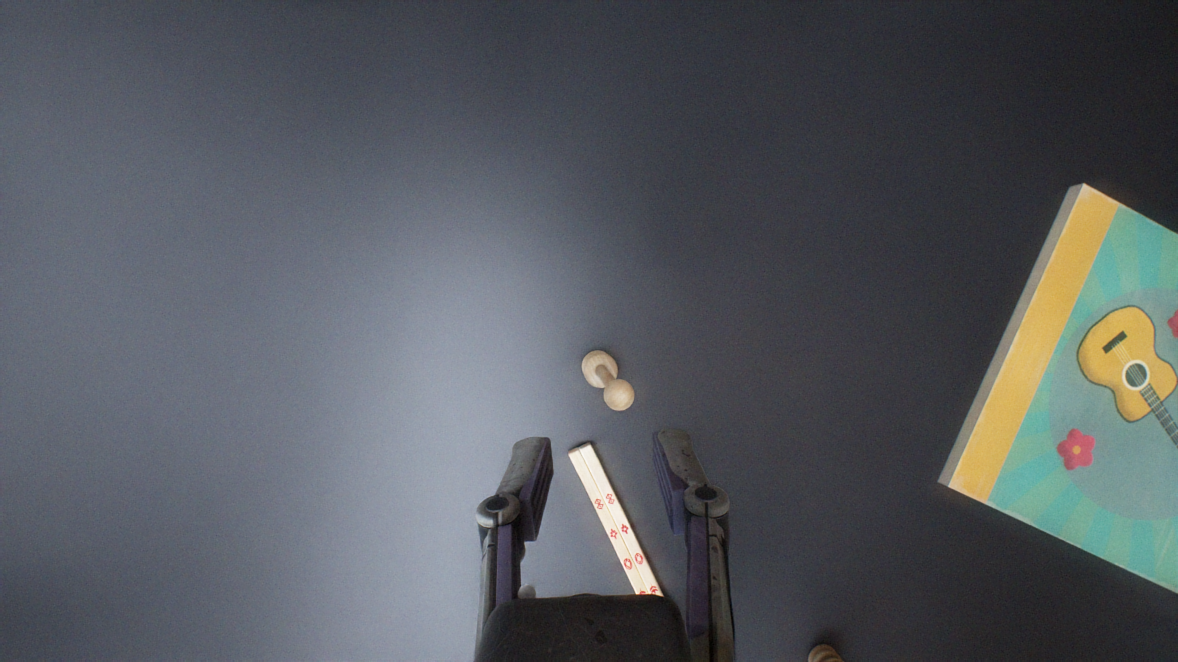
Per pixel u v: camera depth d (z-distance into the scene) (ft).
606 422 0.888
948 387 0.944
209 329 0.825
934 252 0.935
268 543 0.841
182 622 0.832
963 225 0.939
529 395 0.874
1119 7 0.956
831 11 0.906
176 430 0.824
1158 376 0.953
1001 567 0.963
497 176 0.860
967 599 0.958
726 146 0.895
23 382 0.802
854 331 0.925
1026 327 0.926
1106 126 0.960
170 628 0.831
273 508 0.841
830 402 0.924
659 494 0.899
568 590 0.889
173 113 0.812
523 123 0.862
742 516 0.914
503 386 0.870
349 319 0.844
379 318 0.848
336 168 0.836
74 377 0.808
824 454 0.925
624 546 0.870
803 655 0.931
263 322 0.832
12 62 0.789
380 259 0.846
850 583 0.936
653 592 0.877
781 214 0.907
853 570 0.936
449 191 0.854
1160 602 0.996
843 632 0.937
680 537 0.905
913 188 0.928
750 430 0.912
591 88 0.871
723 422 0.907
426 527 0.864
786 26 0.899
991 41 0.935
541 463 0.442
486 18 0.852
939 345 0.940
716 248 0.898
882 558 0.941
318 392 0.843
